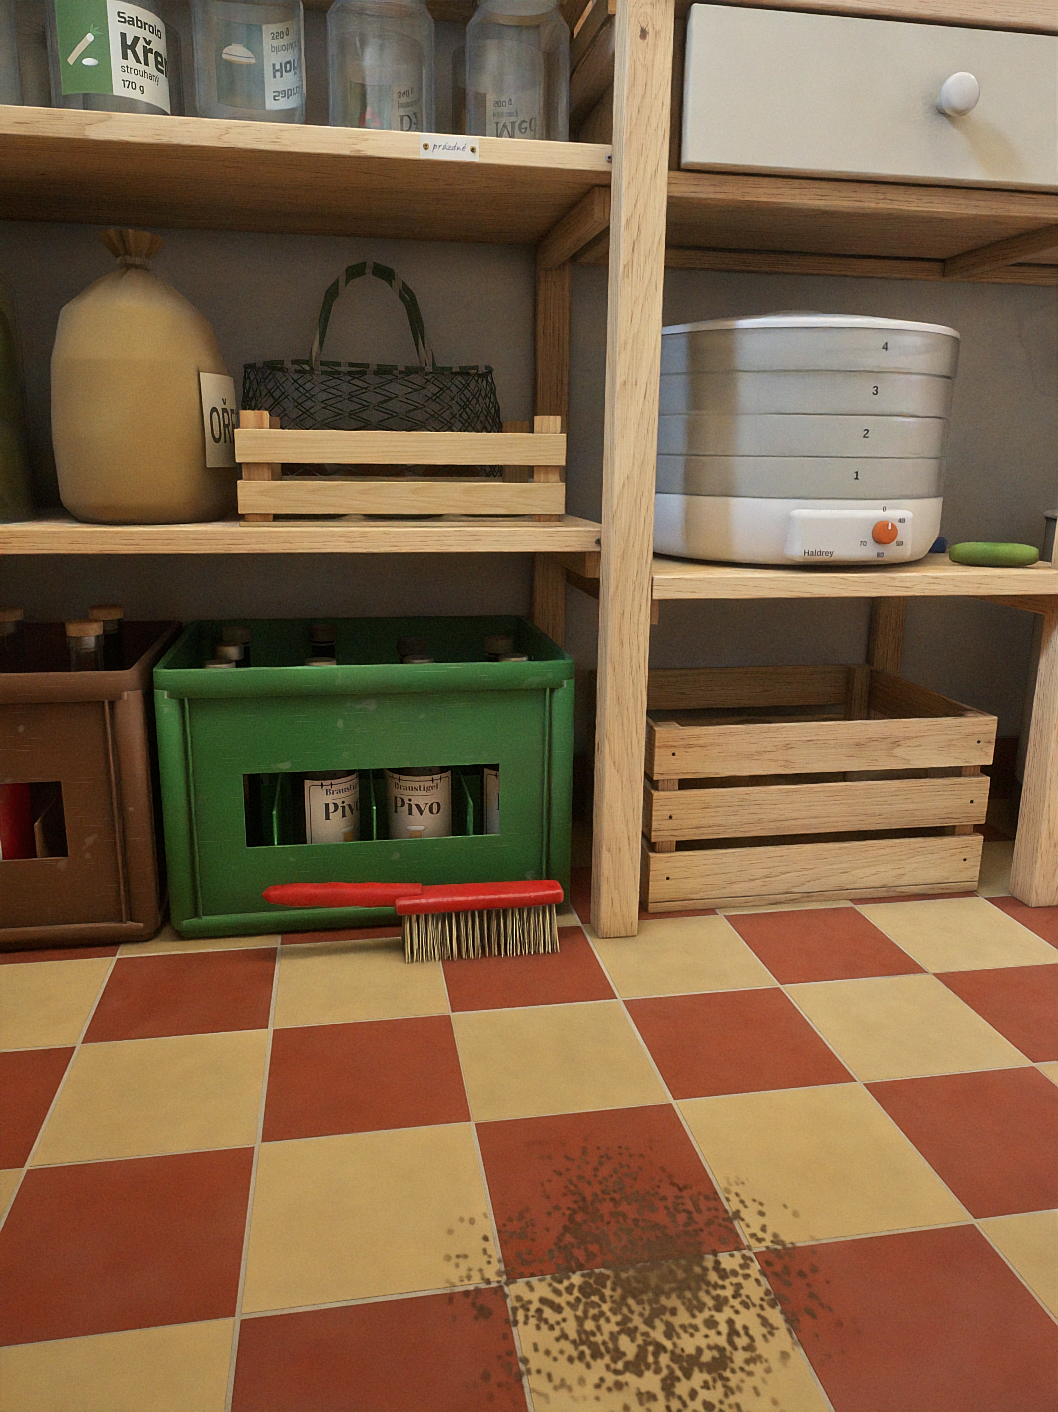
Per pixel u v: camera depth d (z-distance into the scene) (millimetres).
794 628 1413
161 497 929
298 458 930
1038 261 1291
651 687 1331
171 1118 746
